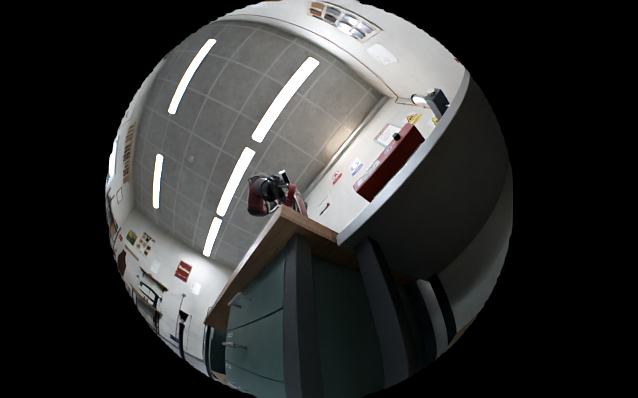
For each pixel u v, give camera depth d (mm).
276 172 2344
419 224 312
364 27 550
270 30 1183
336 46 1150
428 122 930
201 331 1862
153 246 2361
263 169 2304
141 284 1358
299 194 1155
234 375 202
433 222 314
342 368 173
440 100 518
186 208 2573
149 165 1988
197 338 1648
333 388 119
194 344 1458
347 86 1733
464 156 224
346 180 1640
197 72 1361
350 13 424
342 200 1527
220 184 2375
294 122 1979
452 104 185
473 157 223
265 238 363
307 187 2510
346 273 419
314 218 1833
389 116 1462
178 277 2418
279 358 164
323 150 2209
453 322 260
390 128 1344
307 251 331
